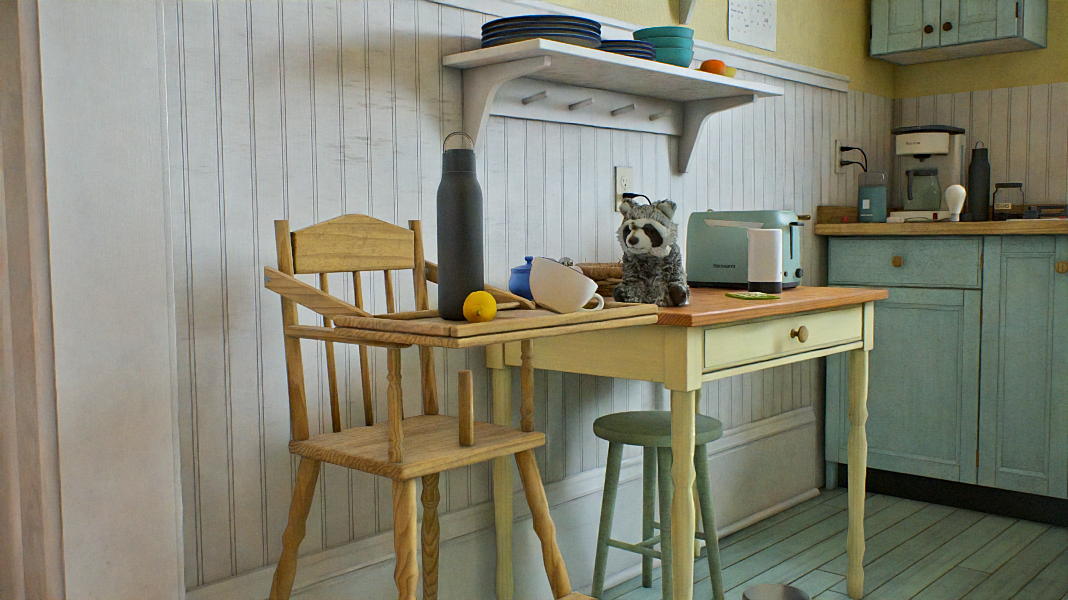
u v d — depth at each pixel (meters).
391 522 1.982
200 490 1.668
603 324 1.450
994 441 2.970
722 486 2.878
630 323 1.499
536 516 1.644
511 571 2.131
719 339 1.836
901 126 3.701
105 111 1.251
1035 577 2.507
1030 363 2.895
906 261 3.117
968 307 2.997
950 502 3.143
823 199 3.322
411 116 1.975
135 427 1.298
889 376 3.185
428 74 2.003
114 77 1.257
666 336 1.781
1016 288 2.908
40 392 1.217
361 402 1.913
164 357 1.324
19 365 1.259
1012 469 2.945
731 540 2.832
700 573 2.563
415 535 1.439
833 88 3.322
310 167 1.803
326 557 1.855
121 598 1.294
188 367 1.642
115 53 1.257
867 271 3.205
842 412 3.299
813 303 2.051
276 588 1.622
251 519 1.744
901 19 3.381
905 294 3.125
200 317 1.654
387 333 1.325
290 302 1.601
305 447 1.578
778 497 3.134
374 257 1.736
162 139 1.317
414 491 1.450
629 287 1.893
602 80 2.251
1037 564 2.603
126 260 1.279
